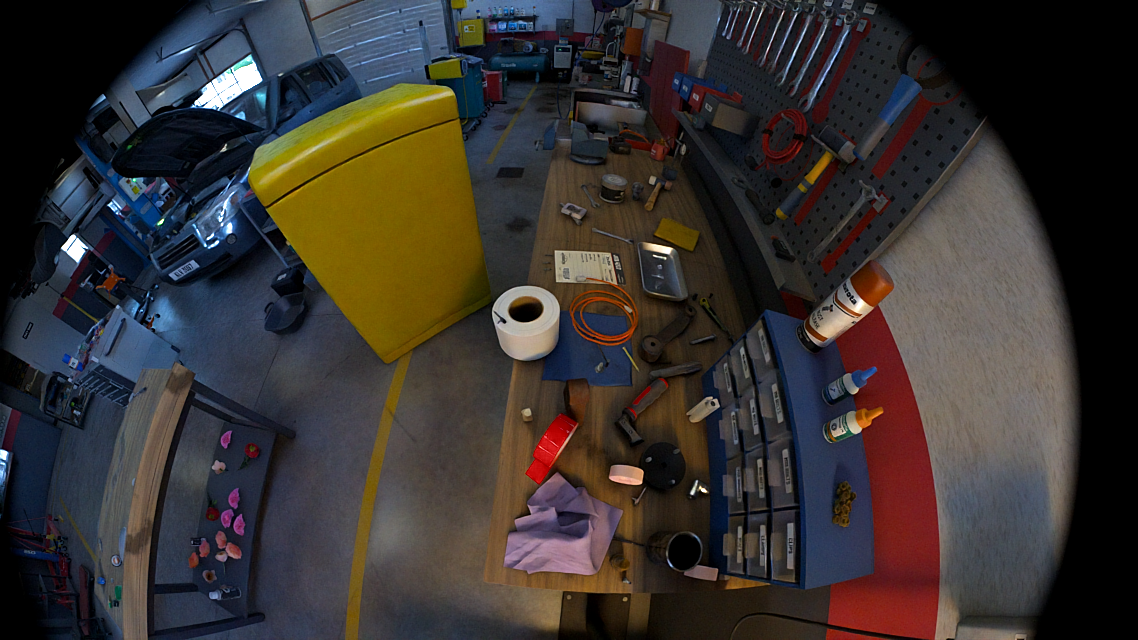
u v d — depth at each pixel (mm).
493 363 1755
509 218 2259
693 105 660
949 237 156
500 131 3093
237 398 1689
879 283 246
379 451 1568
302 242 857
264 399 1683
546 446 558
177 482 1437
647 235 918
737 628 640
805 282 498
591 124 1698
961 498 169
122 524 545
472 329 1841
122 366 1088
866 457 372
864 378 308
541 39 3650
